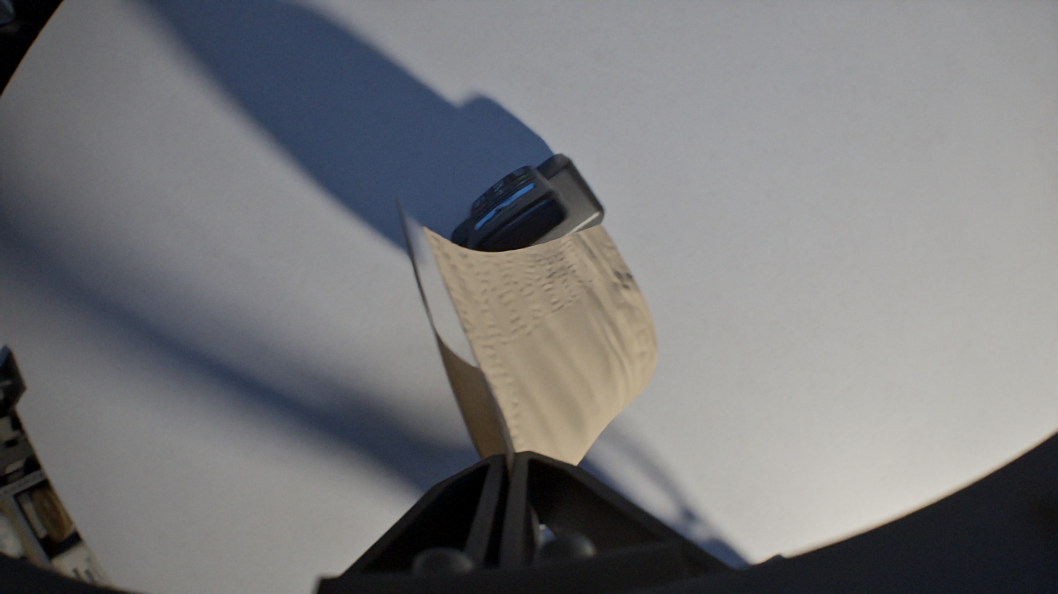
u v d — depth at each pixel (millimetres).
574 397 136
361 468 420
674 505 395
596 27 357
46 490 1228
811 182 353
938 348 353
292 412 422
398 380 407
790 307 366
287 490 433
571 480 75
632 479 396
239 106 395
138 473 458
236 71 391
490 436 177
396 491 419
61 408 467
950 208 338
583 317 166
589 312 175
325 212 397
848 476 375
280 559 446
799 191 355
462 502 80
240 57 389
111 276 432
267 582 453
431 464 412
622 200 371
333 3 375
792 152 352
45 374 465
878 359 362
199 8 388
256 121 395
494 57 368
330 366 412
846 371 366
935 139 333
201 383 431
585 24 358
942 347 353
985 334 345
